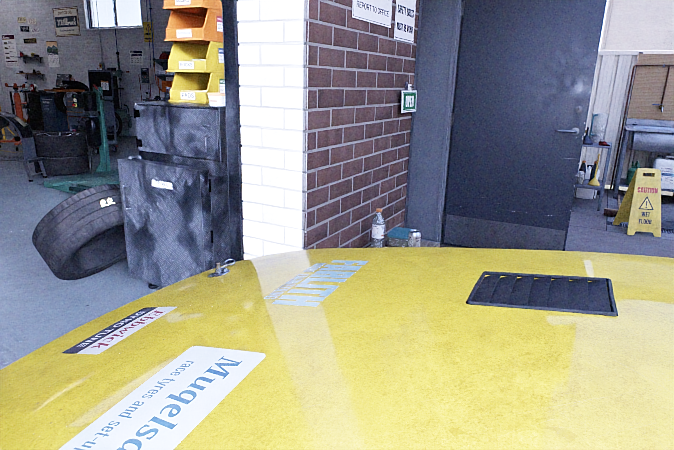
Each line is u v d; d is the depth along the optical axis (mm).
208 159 2701
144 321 1122
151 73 10245
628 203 4768
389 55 2618
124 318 1174
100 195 2939
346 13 2143
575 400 672
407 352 840
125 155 8313
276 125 2067
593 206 5647
